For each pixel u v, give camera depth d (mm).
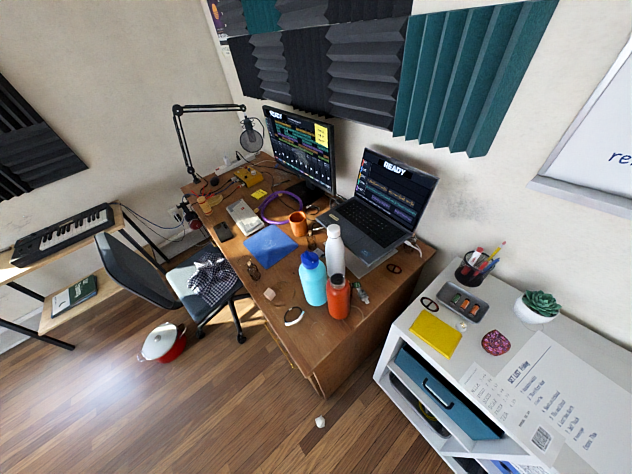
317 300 768
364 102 794
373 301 783
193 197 1453
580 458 458
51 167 1345
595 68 406
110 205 1590
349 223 877
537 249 630
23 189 1319
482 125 544
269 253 1007
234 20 1168
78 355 1592
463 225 771
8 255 1342
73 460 1181
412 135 717
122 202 1691
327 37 765
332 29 751
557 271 618
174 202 1925
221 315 1648
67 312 1528
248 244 1067
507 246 690
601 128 428
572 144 468
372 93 738
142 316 1741
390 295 793
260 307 830
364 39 685
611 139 425
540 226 596
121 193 1659
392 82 696
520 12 431
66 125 1321
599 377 539
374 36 649
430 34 542
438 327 656
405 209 786
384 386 1180
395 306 1060
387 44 644
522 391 542
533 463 549
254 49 1164
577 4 388
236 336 1475
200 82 1611
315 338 724
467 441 754
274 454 1085
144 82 1432
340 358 903
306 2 771
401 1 558
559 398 524
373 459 1025
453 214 779
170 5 1333
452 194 744
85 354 1589
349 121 938
